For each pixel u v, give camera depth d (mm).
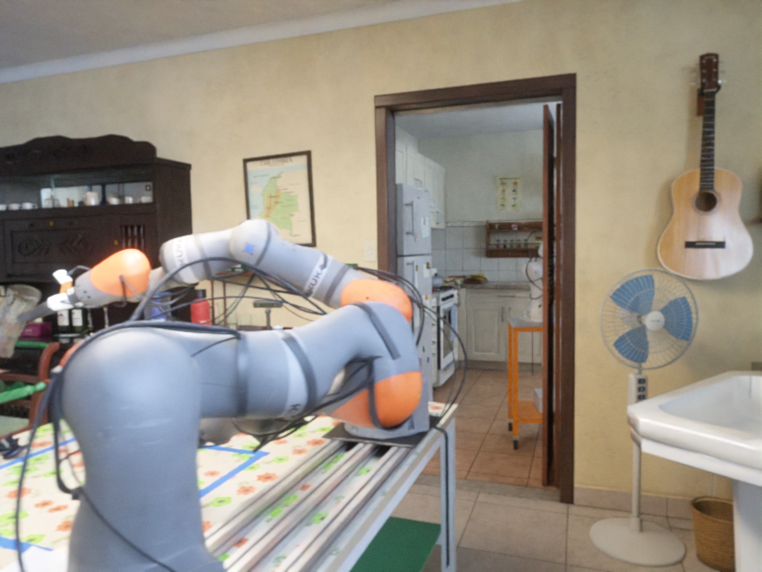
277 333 860
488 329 5712
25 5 2785
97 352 676
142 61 3428
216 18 2978
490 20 2726
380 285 1577
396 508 2742
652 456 2618
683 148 2488
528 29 2671
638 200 2563
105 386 647
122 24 3037
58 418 678
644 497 2636
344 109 3010
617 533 2394
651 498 2626
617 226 2600
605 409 2673
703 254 2366
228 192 3288
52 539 1141
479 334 5746
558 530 2505
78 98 3615
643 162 2546
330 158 3057
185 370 707
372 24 2926
